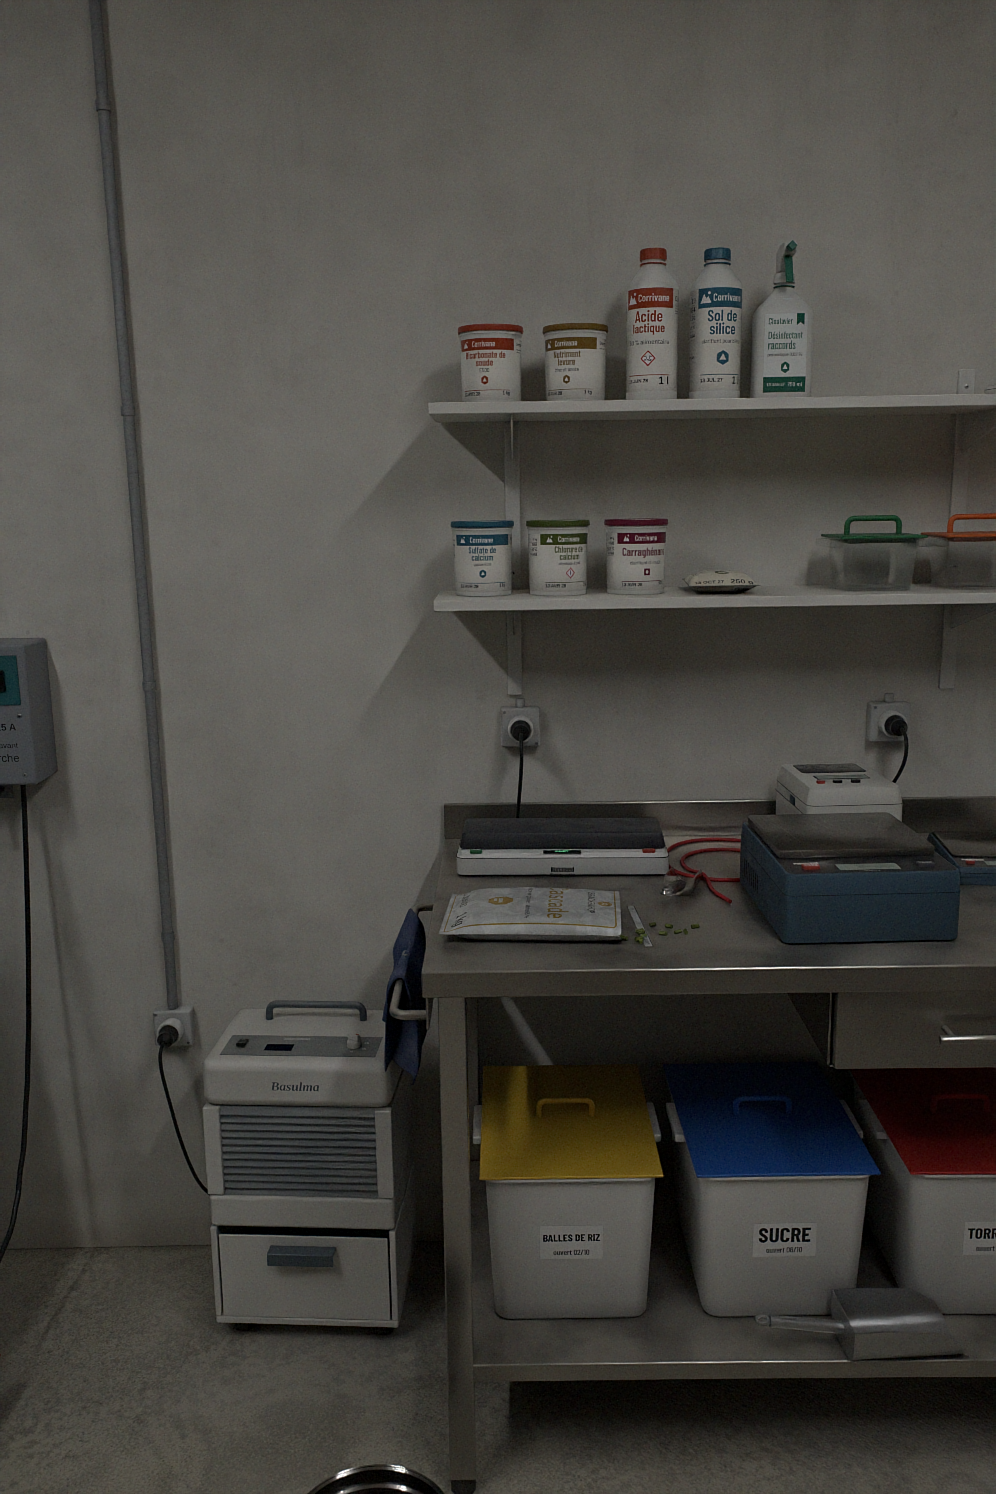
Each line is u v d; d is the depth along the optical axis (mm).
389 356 2190
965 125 2117
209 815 2363
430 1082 2480
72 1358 2228
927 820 2349
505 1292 1948
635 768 2348
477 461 2228
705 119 2113
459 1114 1776
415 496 2241
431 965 1722
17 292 2166
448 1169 1793
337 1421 2066
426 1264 2478
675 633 2294
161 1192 2527
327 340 2184
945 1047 1752
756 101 2108
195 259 2156
